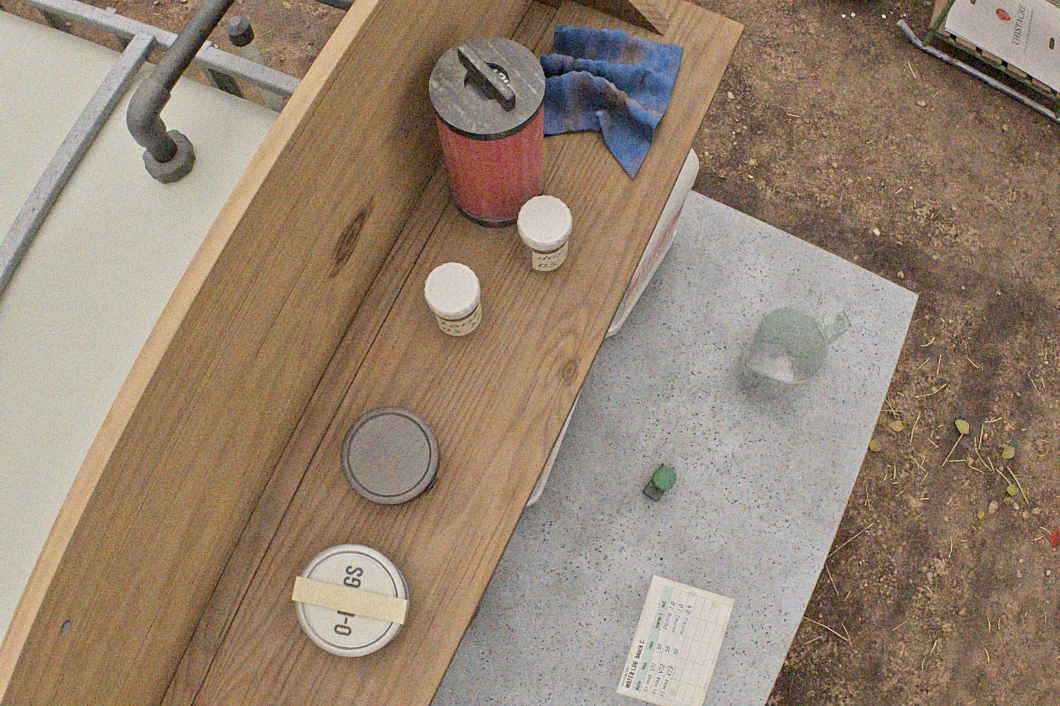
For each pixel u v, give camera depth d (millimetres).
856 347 1136
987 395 1985
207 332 504
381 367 730
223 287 500
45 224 803
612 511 1083
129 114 723
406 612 650
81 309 778
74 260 792
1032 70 2107
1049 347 2013
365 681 663
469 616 677
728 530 1075
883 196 2122
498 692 1026
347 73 531
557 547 1072
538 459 709
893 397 1986
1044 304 2046
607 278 749
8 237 780
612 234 760
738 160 2147
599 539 1074
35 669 442
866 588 1871
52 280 787
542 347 734
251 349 574
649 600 1053
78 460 740
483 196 706
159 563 563
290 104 504
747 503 1084
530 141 646
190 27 741
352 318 742
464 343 735
